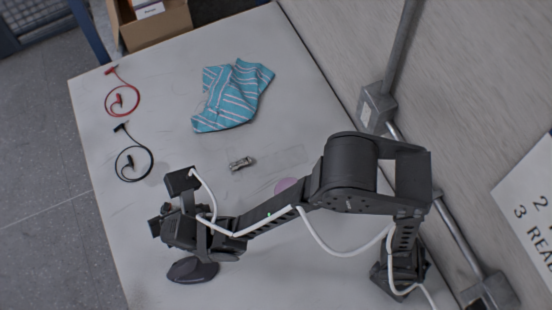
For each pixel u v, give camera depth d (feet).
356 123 3.868
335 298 3.230
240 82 4.071
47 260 6.356
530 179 1.924
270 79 4.085
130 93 4.108
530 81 1.735
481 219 2.502
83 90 4.145
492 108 2.051
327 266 3.342
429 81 2.507
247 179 3.684
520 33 1.684
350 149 1.760
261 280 3.308
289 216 2.238
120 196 3.642
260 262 3.371
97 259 6.362
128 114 4.003
